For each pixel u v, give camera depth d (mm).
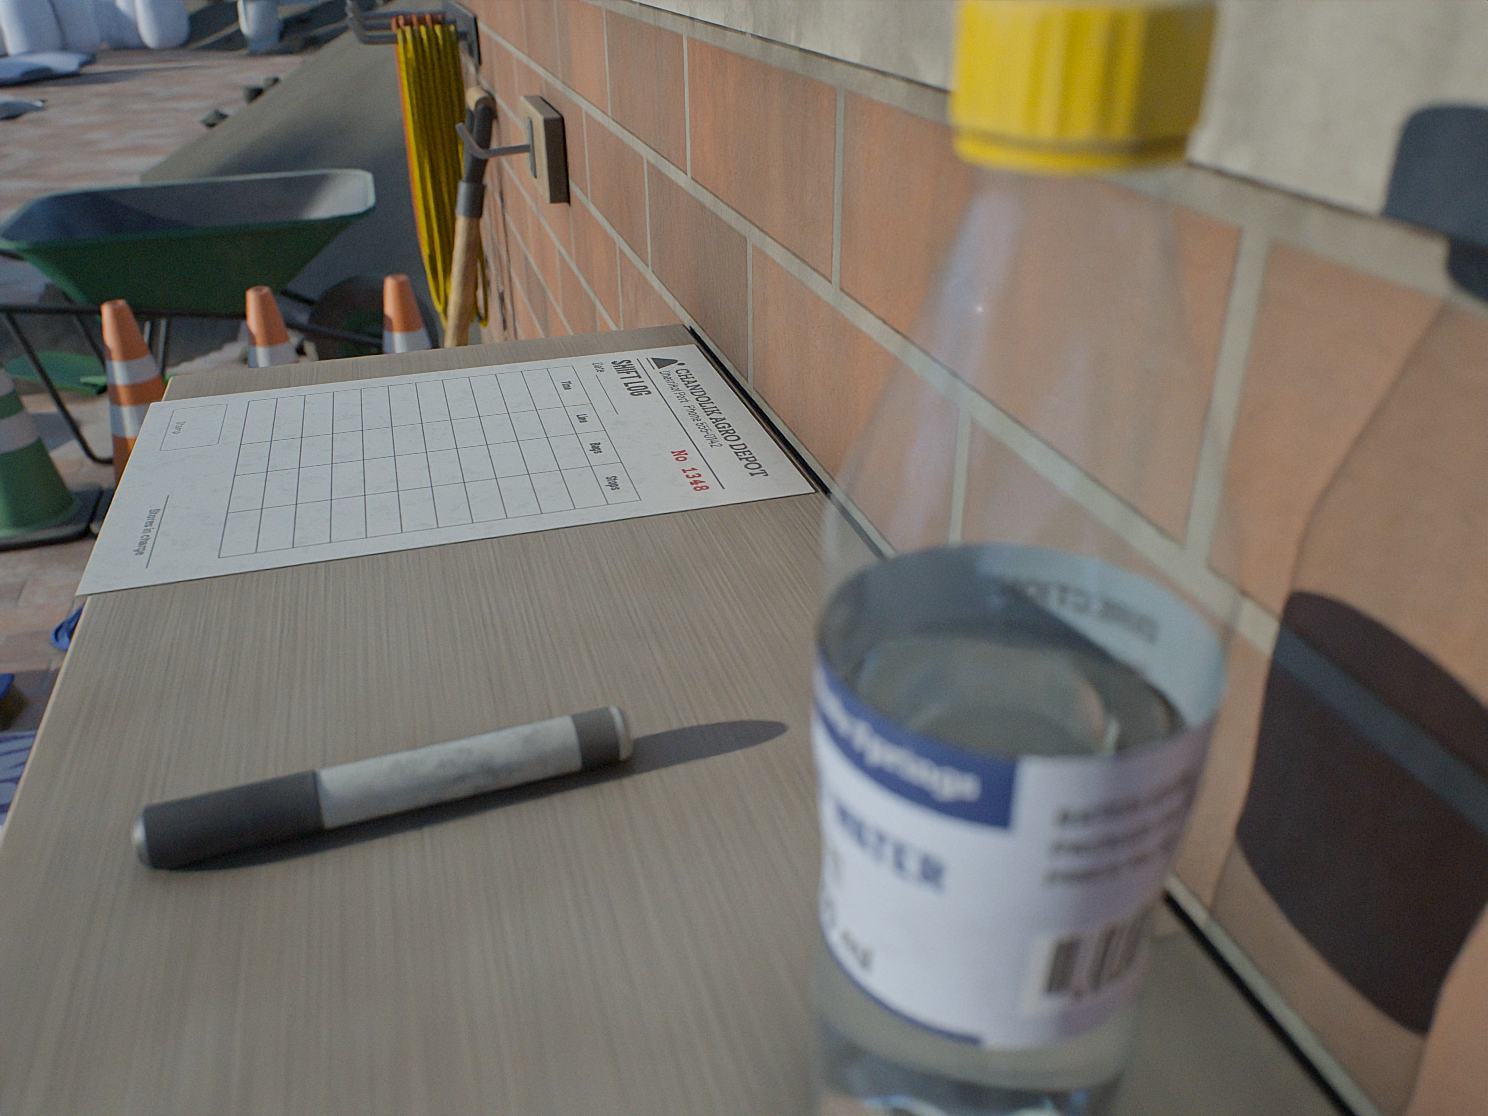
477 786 336
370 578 456
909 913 189
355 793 324
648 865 317
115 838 328
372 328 3318
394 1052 265
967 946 187
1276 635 254
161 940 295
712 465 543
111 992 280
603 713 350
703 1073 259
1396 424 214
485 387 636
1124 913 186
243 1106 253
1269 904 269
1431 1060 227
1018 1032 194
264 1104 253
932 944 190
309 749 362
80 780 350
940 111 370
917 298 407
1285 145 210
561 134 1103
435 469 543
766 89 529
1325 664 241
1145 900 188
